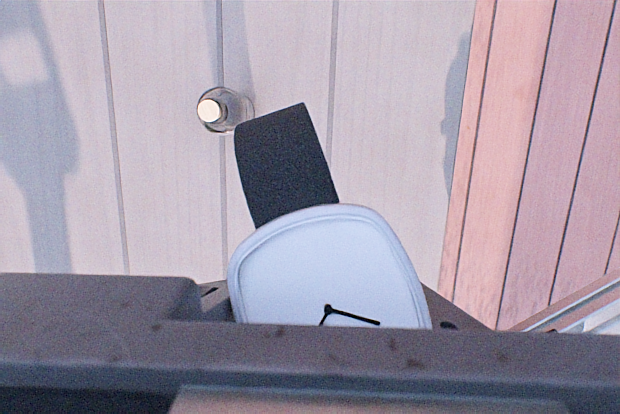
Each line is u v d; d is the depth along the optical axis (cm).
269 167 7.0
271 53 34.2
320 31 33.8
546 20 84.8
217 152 36.4
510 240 98.3
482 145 91.8
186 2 33.0
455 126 36.1
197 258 39.2
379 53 34.3
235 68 34.5
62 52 33.9
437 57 34.5
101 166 36.6
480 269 100.3
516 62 87.0
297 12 33.4
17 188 37.1
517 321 104.5
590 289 39.7
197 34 33.7
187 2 33.0
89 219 38.0
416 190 37.7
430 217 38.4
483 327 7.7
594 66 87.5
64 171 36.7
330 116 35.6
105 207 37.7
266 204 6.9
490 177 93.9
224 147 36.3
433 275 40.1
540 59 86.9
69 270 39.4
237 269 6.6
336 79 34.8
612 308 36.9
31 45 33.7
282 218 6.6
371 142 36.4
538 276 101.1
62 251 38.8
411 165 37.0
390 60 34.5
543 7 84.1
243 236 38.7
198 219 38.1
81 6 33.0
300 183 6.9
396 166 37.0
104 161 36.5
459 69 34.8
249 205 6.9
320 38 33.9
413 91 35.2
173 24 33.5
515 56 86.7
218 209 37.9
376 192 37.7
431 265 39.8
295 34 33.8
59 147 36.1
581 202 95.9
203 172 36.9
